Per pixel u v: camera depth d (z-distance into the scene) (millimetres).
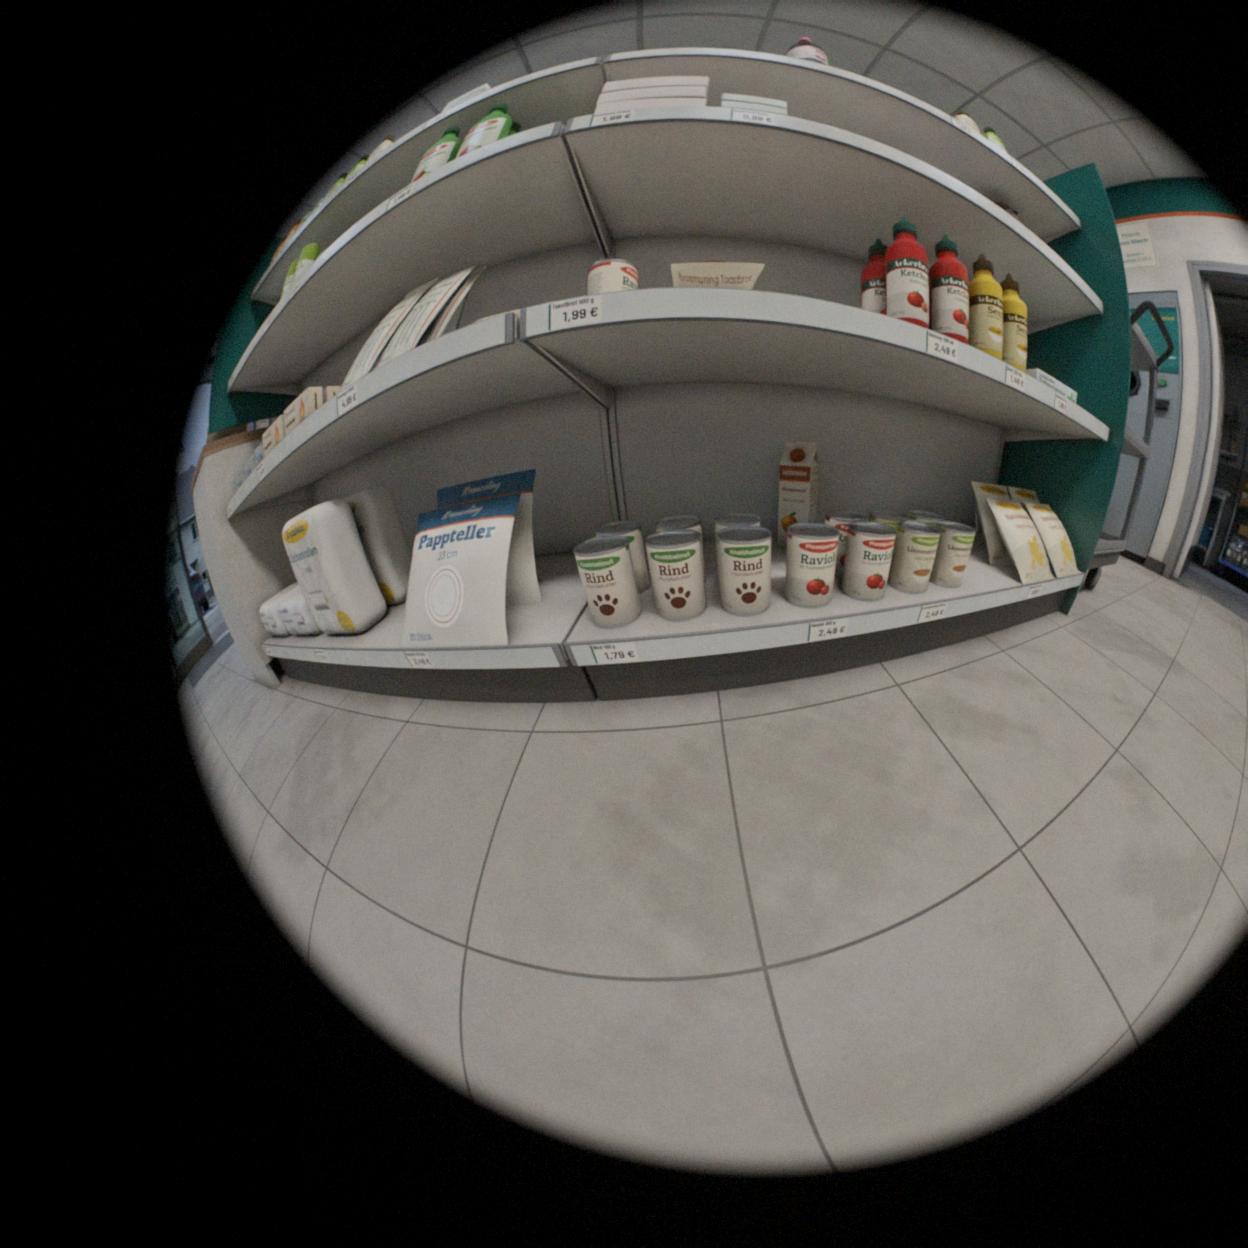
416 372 162
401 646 263
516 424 479
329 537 187
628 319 218
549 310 190
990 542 583
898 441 693
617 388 509
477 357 201
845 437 662
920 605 419
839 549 487
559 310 193
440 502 353
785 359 394
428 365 165
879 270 316
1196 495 645
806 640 394
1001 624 563
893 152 152
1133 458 999
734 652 415
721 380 532
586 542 356
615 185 205
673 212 303
